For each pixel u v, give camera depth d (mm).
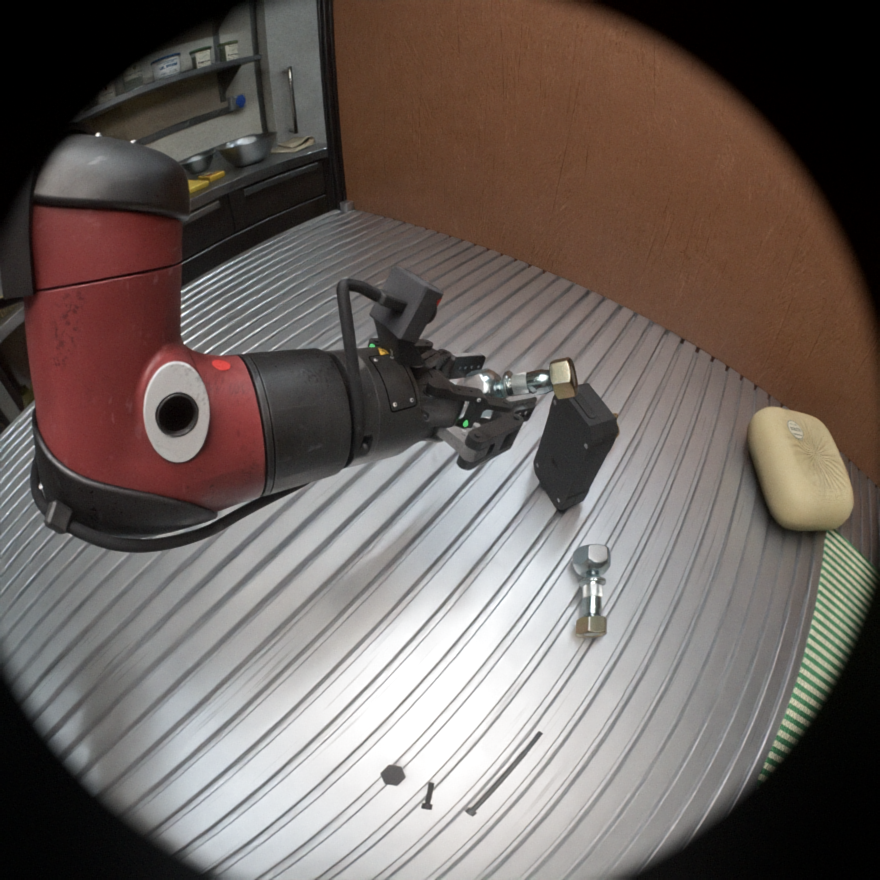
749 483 490
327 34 638
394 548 454
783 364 554
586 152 585
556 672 364
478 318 715
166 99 1066
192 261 1175
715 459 519
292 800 282
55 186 85
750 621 367
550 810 275
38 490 144
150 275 135
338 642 389
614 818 261
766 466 452
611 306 749
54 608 384
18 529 443
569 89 509
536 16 419
